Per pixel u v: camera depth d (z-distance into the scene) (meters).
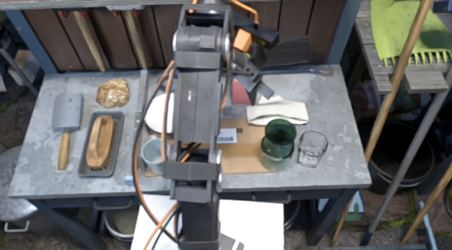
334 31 1.180
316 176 1.065
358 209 1.793
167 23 1.133
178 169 0.553
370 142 1.190
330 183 1.052
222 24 0.632
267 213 0.984
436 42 1.030
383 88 0.986
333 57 1.267
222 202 1.003
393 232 1.762
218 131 0.566
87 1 0.848
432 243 1.692
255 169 1.075
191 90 0.563
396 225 1.780
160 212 0.991
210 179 0.559
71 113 1.189
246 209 0.991
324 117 1.176
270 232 0.956
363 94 1.986
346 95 1.223
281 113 1.125
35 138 1.153
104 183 1.065
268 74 1.271
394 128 1.802
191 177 0.556
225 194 1.149
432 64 1.030
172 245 0.943
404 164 1.275
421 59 1.041
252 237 0.950
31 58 2.013
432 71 1.017
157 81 1.248
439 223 1.781
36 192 1.054
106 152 1.069
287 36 1.193
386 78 1.005
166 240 0.950
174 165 0.552
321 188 1.071
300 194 1.166
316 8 1.100
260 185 1.052
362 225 1.785
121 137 1.149
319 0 1.075
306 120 1.146
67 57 1.247
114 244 1.755
